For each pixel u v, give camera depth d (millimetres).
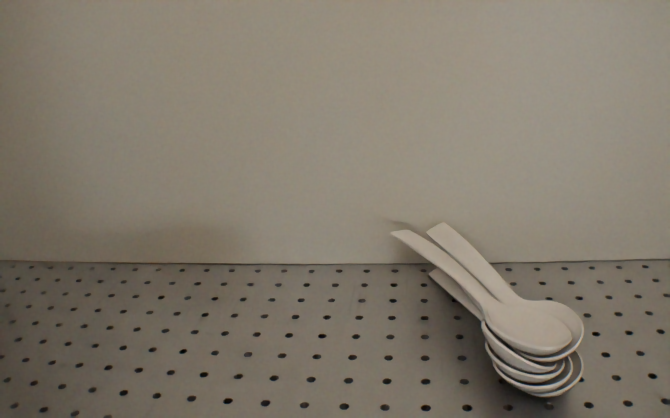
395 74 443
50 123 495
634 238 472
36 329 435
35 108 490
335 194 489
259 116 470
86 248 544
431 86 443
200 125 479
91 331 431
